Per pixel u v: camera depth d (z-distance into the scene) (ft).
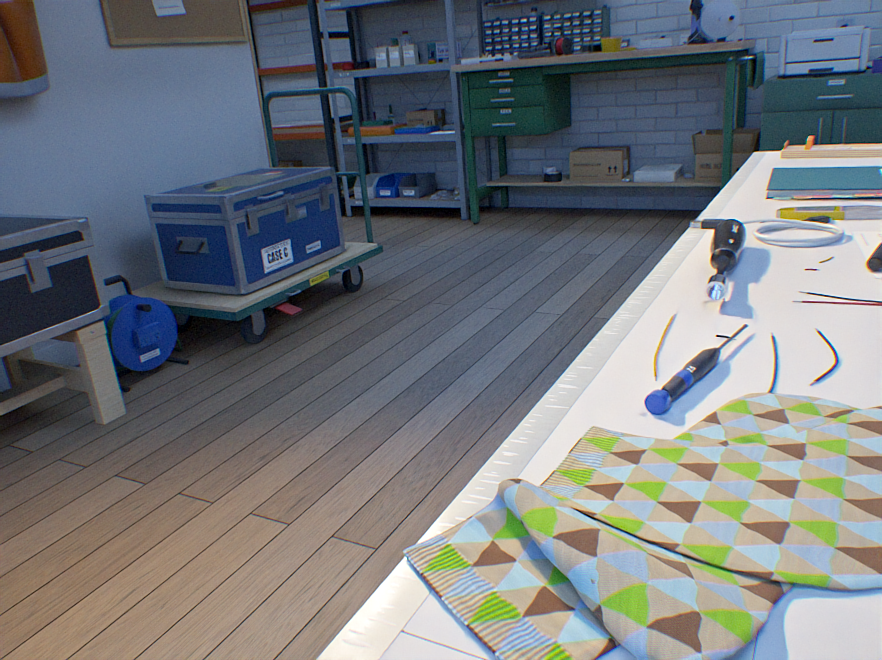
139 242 9.361
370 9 15.516
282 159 18.104
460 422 6.534
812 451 1.047
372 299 10.208
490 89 13.169
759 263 1.979
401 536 5.028
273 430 6.690
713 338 1.514
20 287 6.220
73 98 8.390
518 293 9.916
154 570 4.900
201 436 6.696
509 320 8.937
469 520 0.961
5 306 6.122
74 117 8.423
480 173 15.698
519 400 6.851
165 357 8.246
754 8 12.281
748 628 0.728
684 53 11.314
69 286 6.616
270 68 15.682
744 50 12.104
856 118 10.541
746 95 12.783
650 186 12.933
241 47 10.586
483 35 14.633
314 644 4.146
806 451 1.049
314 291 10.818
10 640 4.382
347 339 8.781
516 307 9.374
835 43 10.626
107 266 8.984
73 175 8.478
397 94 15.990
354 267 10.454
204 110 10.093
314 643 4.153
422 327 8.959
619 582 0.774
